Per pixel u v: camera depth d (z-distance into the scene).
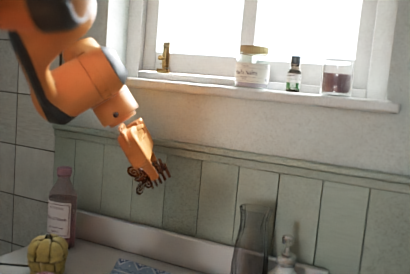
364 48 1.032
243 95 0.991
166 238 1.070
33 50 0.633
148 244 1.092
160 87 1.076
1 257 1.026
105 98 0.839
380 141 0.897
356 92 0.994
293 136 0.968
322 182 0.937
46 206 1.262
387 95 0.885
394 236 0.886
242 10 1.125
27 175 1.283
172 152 1.071
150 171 0.917
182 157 1.069
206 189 1.048
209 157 1.032
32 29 0.451
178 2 1.196
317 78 1.081
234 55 1.142
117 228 1.127
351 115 0.916
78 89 0.789
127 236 1.116
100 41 1.158
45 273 0.849
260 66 0.989
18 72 1.272
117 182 1.152
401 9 0.864
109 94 0.832
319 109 0.942
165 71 1.190
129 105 0.912
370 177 0.883
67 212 1.085
